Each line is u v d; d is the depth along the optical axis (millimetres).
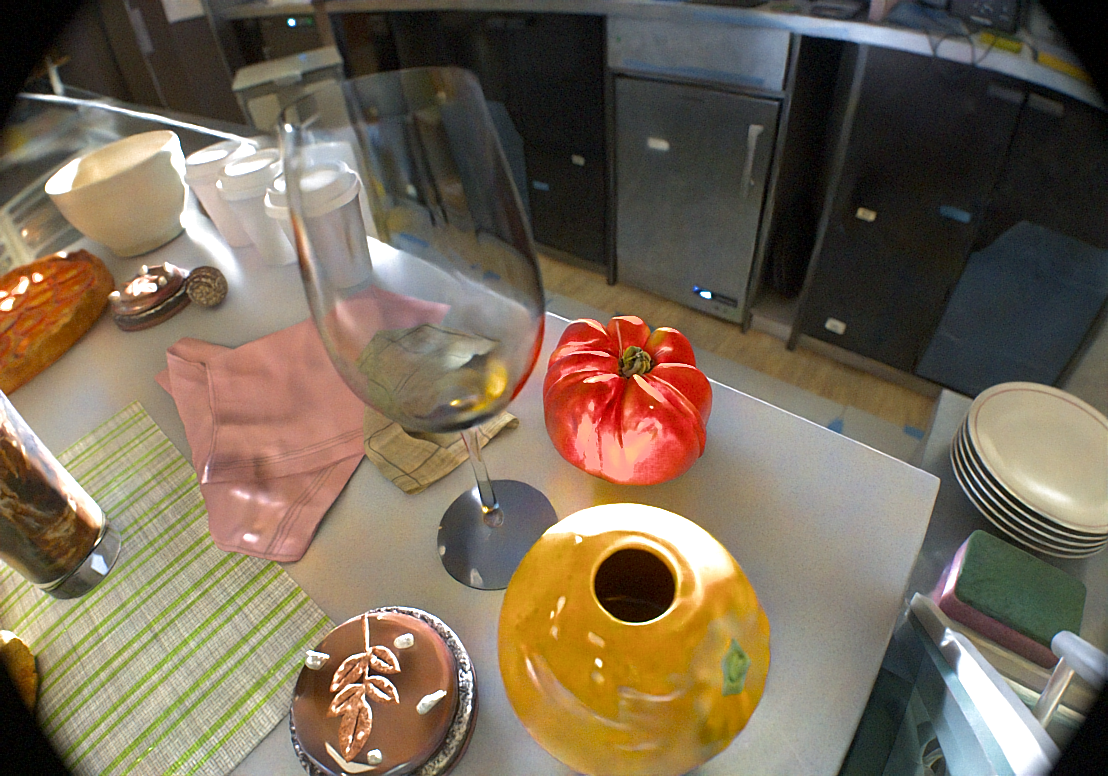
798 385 1781
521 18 1725
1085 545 349
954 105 1142
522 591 196
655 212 1917
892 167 1320
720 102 1534
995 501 385
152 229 574
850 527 287
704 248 1880
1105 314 1173
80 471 354
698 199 1778
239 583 287
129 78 3545
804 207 1873
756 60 1371
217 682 248
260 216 492
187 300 500
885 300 1547
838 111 1787
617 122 1789
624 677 164
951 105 1146
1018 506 372
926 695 228
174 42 2917
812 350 1896
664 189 1837
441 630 250
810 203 1863
